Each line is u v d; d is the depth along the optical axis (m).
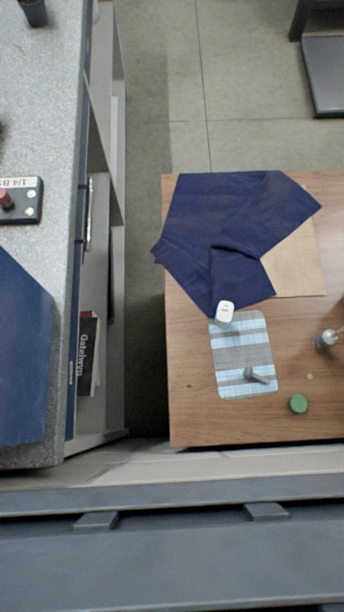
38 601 0.107
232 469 0.459
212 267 0.770
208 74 1.964
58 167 0.603
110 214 1.426
